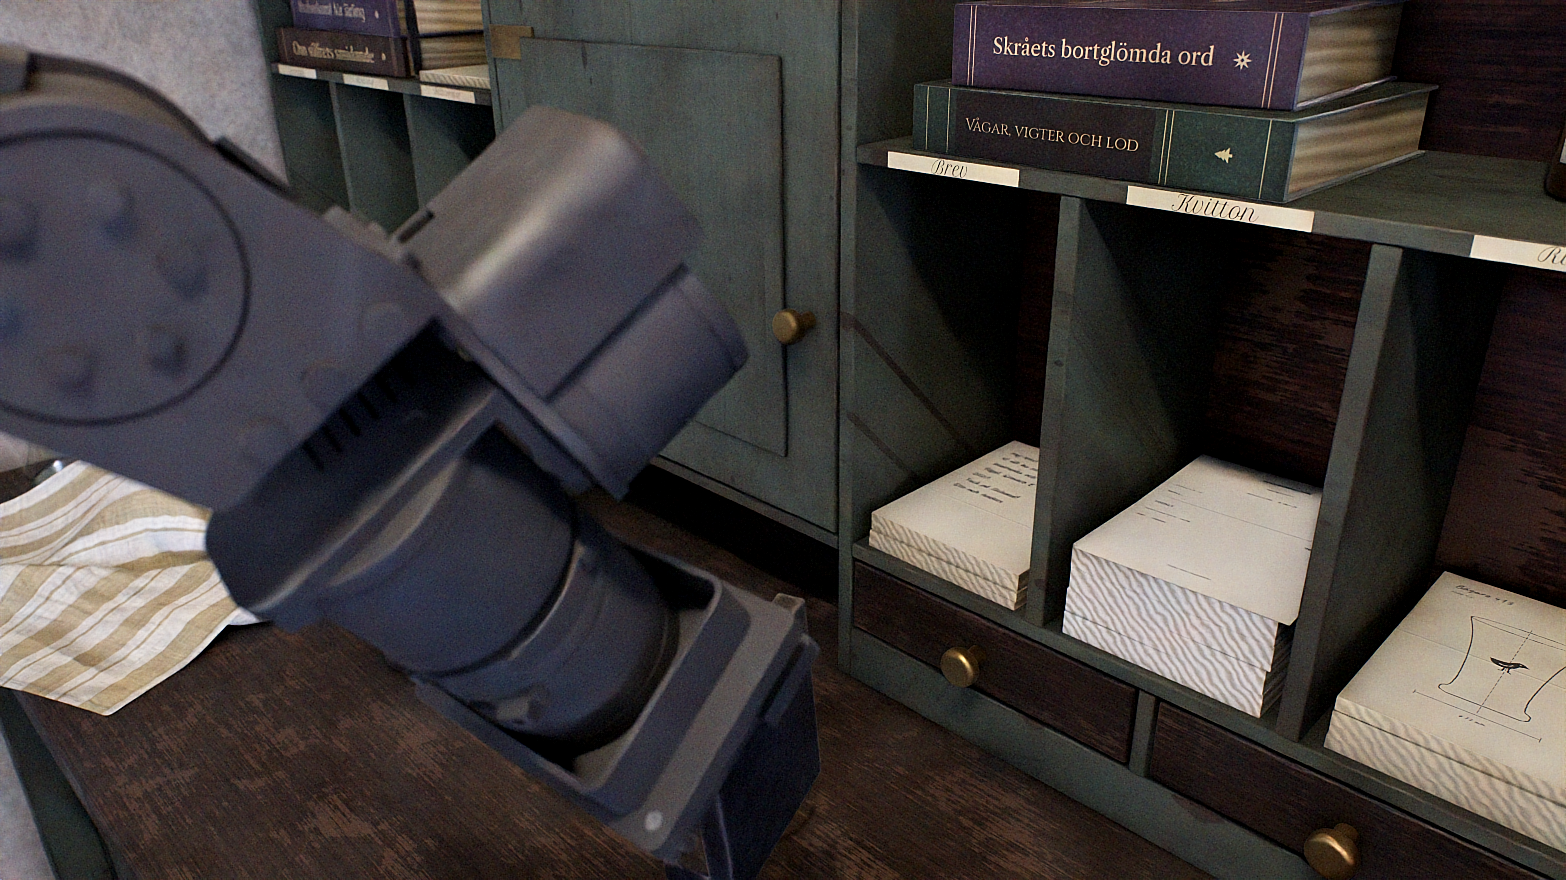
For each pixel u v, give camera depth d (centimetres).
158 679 78.9
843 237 66.1
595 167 22.9
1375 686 53.7
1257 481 68.0
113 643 82.8
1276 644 55.0
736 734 29.0
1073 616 63.0
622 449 25.4
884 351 70.5
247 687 78.0
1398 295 46.1
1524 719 51.3
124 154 18.0
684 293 24.8
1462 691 53.3
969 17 57.1
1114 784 63.8
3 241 17.6
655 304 24.7
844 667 78.1
